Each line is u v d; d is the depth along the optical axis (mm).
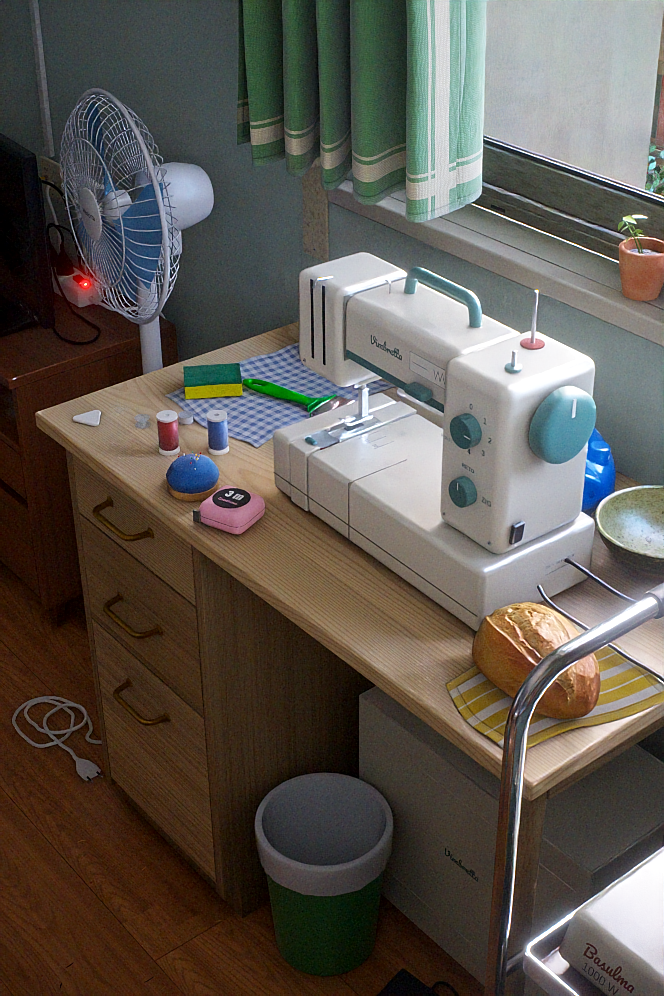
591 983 1291
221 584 1828
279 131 1937
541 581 1549
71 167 2290
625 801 1853
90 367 2536
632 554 1557
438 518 1566
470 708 1430
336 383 1654
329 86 1790
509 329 1515
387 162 1815
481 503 1482
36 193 2343
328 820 2106
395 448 1696
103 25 2531
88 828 2317
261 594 1627
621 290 1780
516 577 1518
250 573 1635
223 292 2519
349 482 1631
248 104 1995
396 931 2132
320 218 2212
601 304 1765
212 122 2365
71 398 2538
